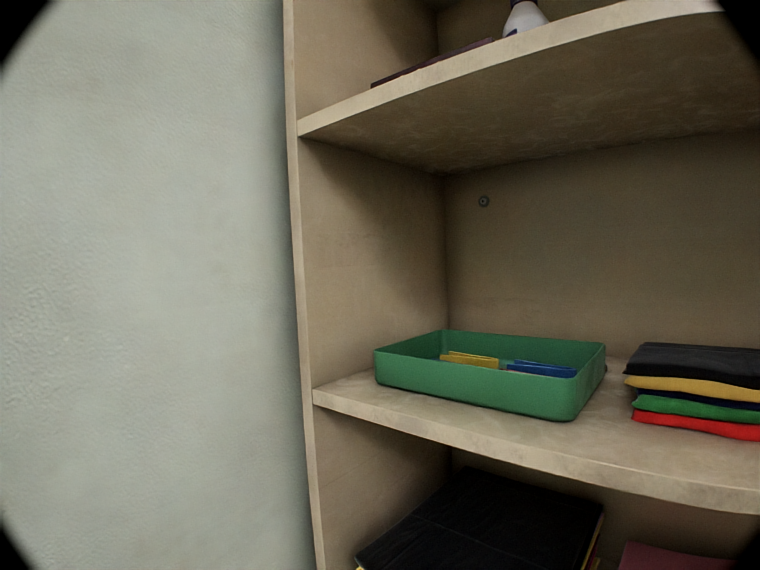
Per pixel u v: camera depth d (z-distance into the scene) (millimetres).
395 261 554
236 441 413
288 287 463
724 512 427
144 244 338
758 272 396
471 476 617
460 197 639
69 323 292
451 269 662
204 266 383
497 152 510
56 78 271
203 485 383
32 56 253
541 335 575
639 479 233
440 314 654
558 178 537
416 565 427
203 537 381
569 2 494
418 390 404
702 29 201
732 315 418
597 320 522
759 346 400
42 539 265
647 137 437
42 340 276
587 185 514
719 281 425
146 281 340
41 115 266
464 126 404
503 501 543
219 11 379
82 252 298
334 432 468
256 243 428
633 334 494
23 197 262
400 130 411
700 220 432
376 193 519
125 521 322
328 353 458
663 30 211
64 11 265
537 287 572
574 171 522
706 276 434
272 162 441
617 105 342
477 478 610
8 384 256
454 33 613
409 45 570
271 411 448
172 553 354
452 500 555
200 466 381
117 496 318
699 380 268
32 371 270
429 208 620
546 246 558
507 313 606
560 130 420
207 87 376
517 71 280
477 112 365
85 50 286
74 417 294
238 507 414
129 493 326
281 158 451
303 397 449
